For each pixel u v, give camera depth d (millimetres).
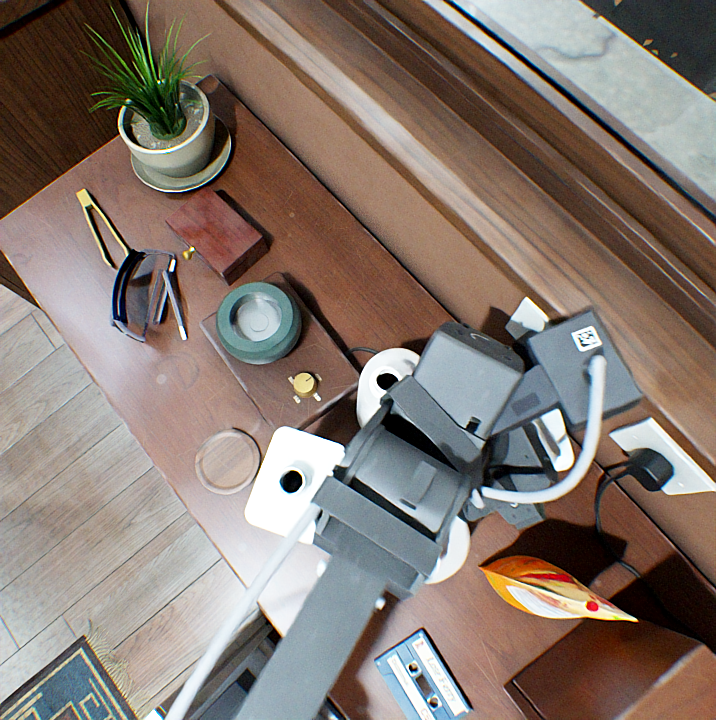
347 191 742
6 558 1378
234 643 1027
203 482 660
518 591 525
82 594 1348
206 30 754
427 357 341
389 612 619
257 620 1250
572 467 657
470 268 598
